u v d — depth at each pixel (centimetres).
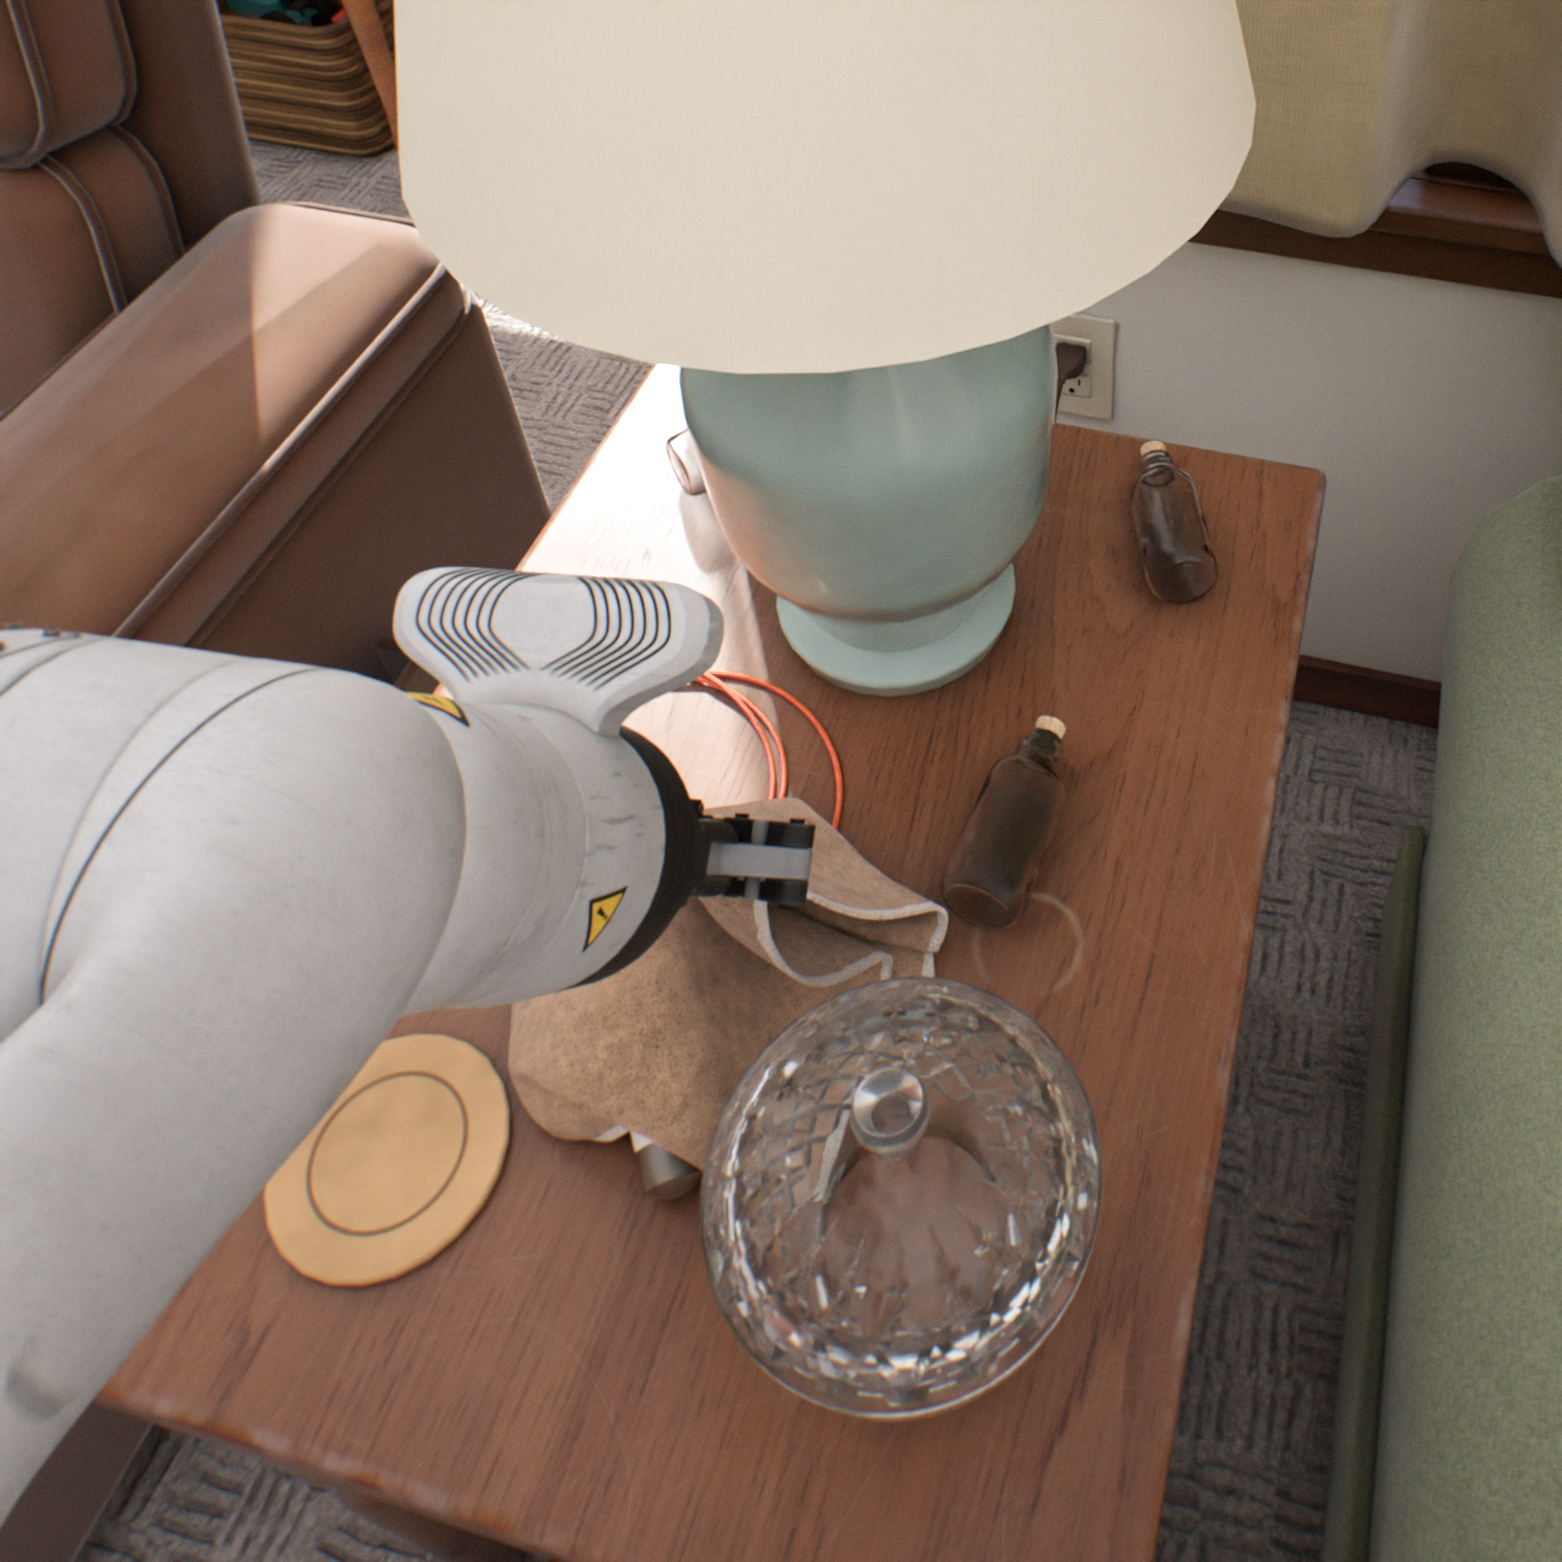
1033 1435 54.8
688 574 84.9
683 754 76.1
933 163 46.4
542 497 125.9
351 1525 98.6
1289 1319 107.4
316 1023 23.3
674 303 47.9
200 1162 21.8
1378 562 132.6
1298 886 132.0
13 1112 19.7
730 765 75.7
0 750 23.3
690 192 46.0
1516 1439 54.4
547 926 35.3
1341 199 93.9
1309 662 142.5
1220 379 123.1
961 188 47.1
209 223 104.4
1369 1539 86.4
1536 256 106.2
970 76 45.6
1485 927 71.2
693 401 67.4
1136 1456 54.3
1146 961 68.1
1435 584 132.6
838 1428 55.0
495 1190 61.0
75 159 95.5
